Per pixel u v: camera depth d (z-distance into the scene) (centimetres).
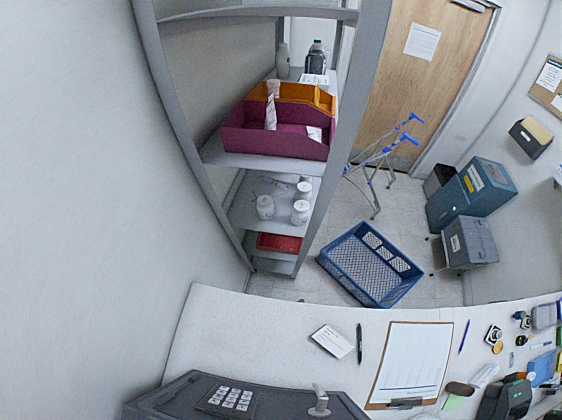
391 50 102.6
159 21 15.8
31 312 10.2
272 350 41.4
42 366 8.0
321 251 125.9
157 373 32.1
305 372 37.3
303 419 18.8
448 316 43.8
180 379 27.8
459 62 91.6
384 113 152.5
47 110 11.4
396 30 87.6
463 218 116.4
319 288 133.6
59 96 12.0
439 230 152.2
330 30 95.0
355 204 179.2
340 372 36.8
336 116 55.1
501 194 97.0
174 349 39.6
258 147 41.5
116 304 24.6
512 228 92.5
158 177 33.7
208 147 45.4
